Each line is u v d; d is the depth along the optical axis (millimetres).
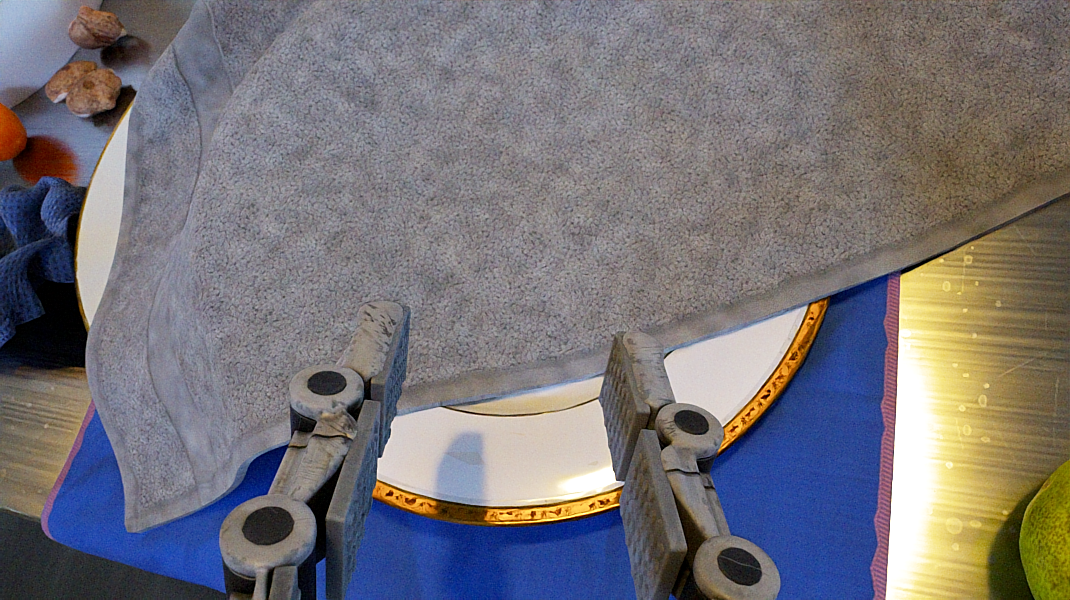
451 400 278
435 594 285
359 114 321
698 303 279
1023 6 296
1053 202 271
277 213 303
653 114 313
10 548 1513
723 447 261
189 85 406
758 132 296
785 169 289
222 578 319
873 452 258
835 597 244
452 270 300
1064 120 277
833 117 293
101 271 389
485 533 289
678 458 158
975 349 261
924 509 247
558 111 320
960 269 272
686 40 313
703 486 154
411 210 308
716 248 286
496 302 296
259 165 309
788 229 280
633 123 314
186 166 408
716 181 296
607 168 310
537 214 304
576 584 271
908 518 247
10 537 1524
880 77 301
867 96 298
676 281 286
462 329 293
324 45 324
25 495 372
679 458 158
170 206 397
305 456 142
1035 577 197
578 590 270
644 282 290
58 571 1453
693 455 161
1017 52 292
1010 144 280
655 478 151
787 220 281
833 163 286
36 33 484
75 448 372
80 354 398
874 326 274
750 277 278
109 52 498
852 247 275
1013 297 263
